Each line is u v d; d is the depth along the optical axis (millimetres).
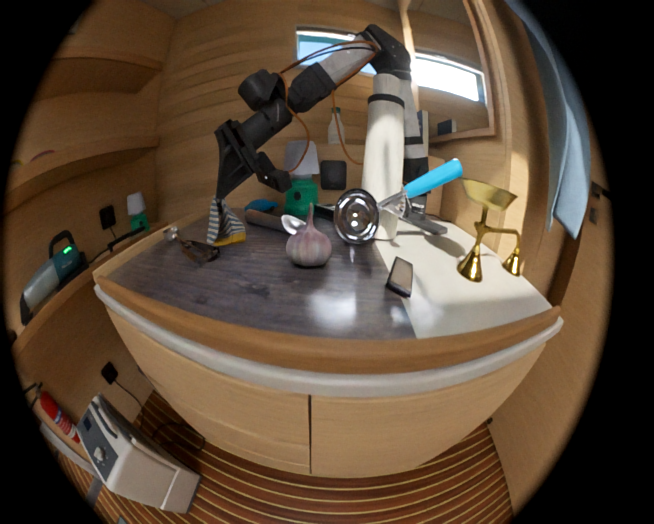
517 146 155
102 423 121
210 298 171
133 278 196
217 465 418
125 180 519
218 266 232
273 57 618
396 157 254
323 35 571
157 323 126
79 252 271
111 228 474
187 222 457
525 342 73
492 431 300
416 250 271
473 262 181
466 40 146
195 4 336
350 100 729
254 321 147
